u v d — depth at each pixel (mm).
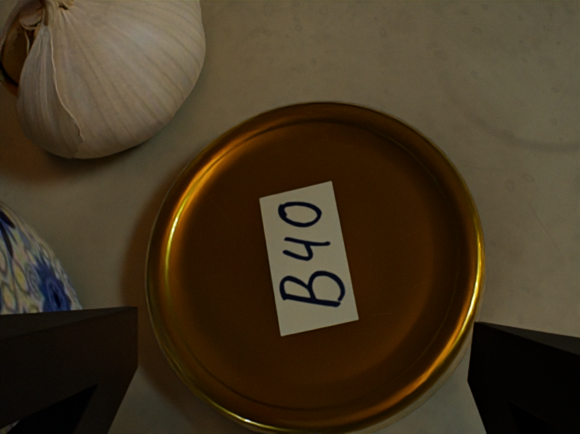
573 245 173
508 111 188
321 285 169
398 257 168
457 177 171
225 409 163
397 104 195
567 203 177
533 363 92
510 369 100
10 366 74
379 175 176
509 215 179
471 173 184
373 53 202
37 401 81
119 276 194
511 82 191
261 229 178
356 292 168
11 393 74
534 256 174
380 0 208
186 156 202
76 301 166
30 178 210
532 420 97
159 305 175
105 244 198
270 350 167
